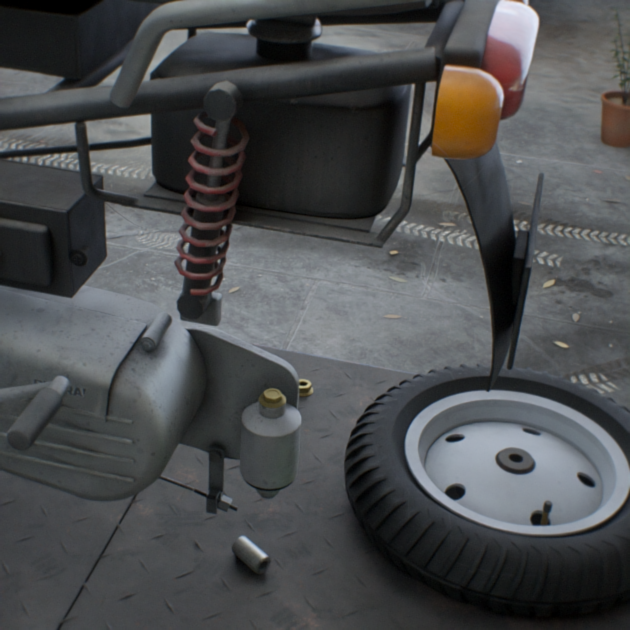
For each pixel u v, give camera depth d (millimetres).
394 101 915
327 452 1462
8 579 1235
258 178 937
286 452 1054
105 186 3104
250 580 1253
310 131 904
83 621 1188
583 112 3832
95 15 896
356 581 1261
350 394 1579
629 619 1233
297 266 2762
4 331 989
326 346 2451
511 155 3469
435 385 1452
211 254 959
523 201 3169
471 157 801
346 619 1211
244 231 2912
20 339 983
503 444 1386
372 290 2684
